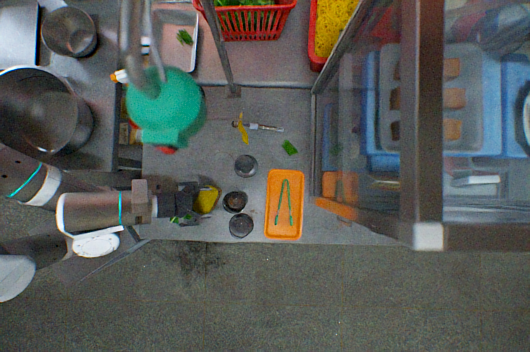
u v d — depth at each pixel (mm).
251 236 794
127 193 559
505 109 489
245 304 1451
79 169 741
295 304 1452
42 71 646
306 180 802
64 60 754
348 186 516
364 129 490
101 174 1478
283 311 1450
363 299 1455
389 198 515
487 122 490
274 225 793
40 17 760
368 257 1465
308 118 810
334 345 1443
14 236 1461
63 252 775
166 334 1441
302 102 812
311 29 689
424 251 1468
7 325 1439
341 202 505
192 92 237
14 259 560
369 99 485
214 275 1457
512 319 1454
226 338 1442
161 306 1448
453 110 471
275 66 817
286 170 785
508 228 246
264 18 676
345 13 767
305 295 1454
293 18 824
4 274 538
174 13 793
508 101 486
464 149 469
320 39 756
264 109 811
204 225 795
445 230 246
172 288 1453
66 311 1444
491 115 486
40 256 694
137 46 182
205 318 1446
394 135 468
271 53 819
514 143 483
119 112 776
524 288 1461
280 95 813
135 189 557
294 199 797
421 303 1455
